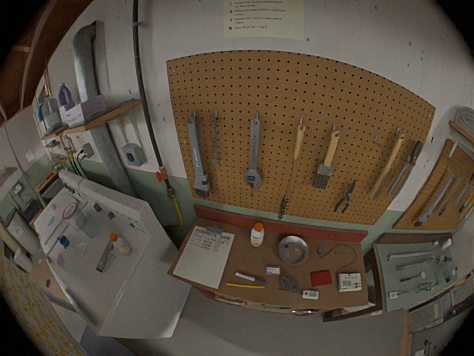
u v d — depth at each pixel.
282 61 0.317
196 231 0.767
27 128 0.797
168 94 0.463
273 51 0.305
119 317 0.378
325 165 0.424
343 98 0.328
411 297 0.314
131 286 0.501
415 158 0.299
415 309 0.549
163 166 0.653
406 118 0.275
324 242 0.700
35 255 0.806
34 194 1.139
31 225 0.901
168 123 0.539
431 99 0.198
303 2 0.200
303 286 0.537
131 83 0.452
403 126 0.294
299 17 0.236
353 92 0.307
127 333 0.385
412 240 0.546
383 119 0.314
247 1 0.231
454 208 0.306
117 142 0.679
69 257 0.460
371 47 0.218
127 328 0.399
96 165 0.909
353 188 0.451
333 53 0.275
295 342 0.779
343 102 0.334
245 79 0.371
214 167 0.591
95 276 0.440
